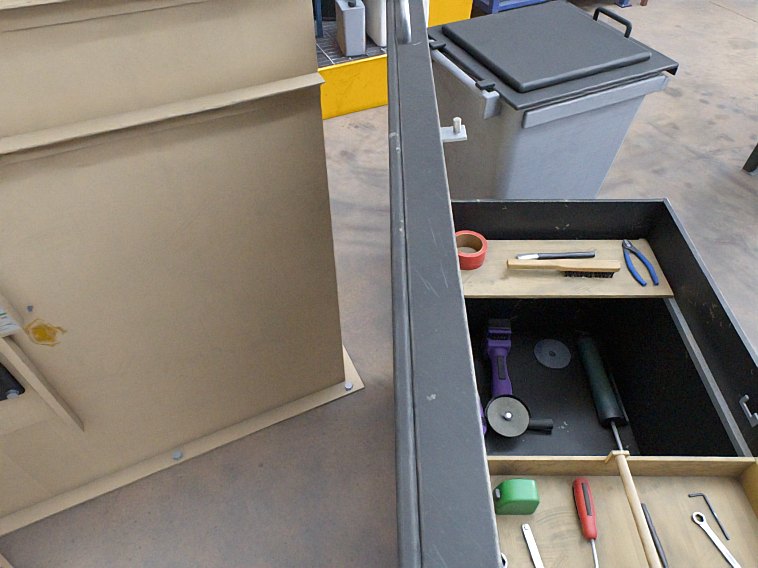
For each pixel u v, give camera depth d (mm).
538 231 1469
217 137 1034
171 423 1581
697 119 2983
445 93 1684
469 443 296
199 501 1576
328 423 1743
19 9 771
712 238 2337
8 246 1004
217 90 973
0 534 1509
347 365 1882
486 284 1355
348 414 1765
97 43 843
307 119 1091
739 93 3172
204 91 964
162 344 1346
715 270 2209
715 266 2224
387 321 2026
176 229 1135
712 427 1193
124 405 1439
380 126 2938
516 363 1722
